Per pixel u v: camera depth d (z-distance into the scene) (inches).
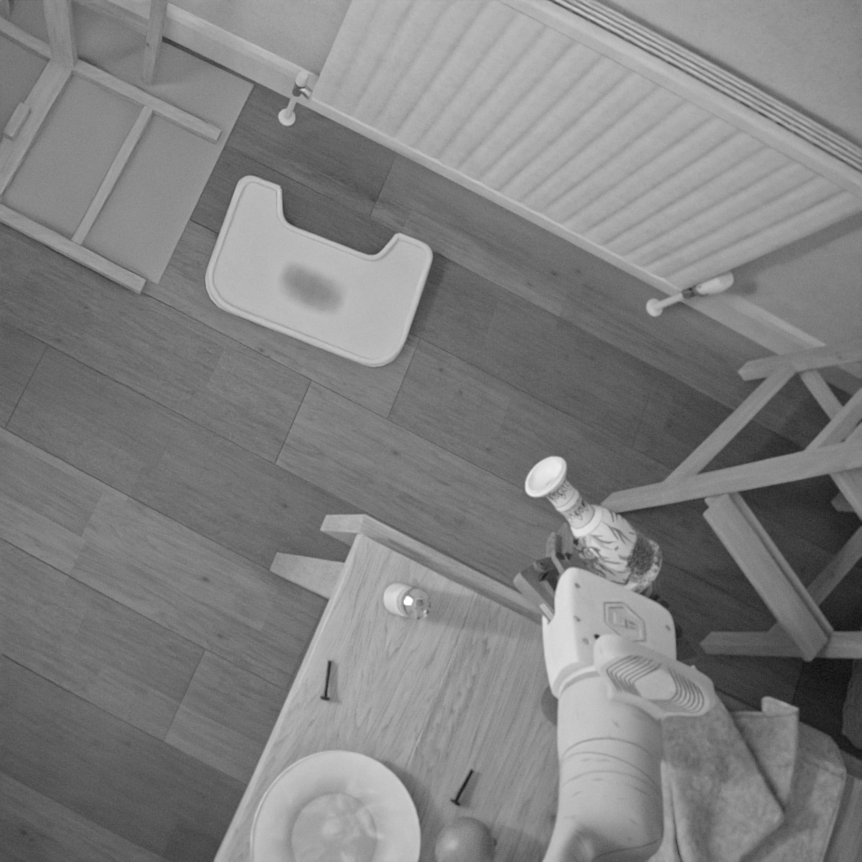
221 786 64.39
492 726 39.30
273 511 70.07
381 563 41.04
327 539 69.71
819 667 68.70
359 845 37.37
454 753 38.91
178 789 64.18
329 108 72.29
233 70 80.11
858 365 71.18
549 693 39.00
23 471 69.81
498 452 72.28
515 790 38.57
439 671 39.86
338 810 37.73
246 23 73.32
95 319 73.36
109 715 65.34
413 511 70.64
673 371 74.96
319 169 78.03
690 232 62.20
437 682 39.72
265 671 66.79
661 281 70.05
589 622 25.57
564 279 76.63
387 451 71.81
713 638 68.01
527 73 56.12
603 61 51.65
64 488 69.64
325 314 73.85
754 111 50.14
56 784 63.80
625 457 72.72
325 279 74.13
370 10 58.47
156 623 67.37
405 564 41.09
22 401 71.29
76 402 71.51
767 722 39.70
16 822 62.90
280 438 71.62
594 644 23.32
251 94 79.58
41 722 64.93
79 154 76.88
